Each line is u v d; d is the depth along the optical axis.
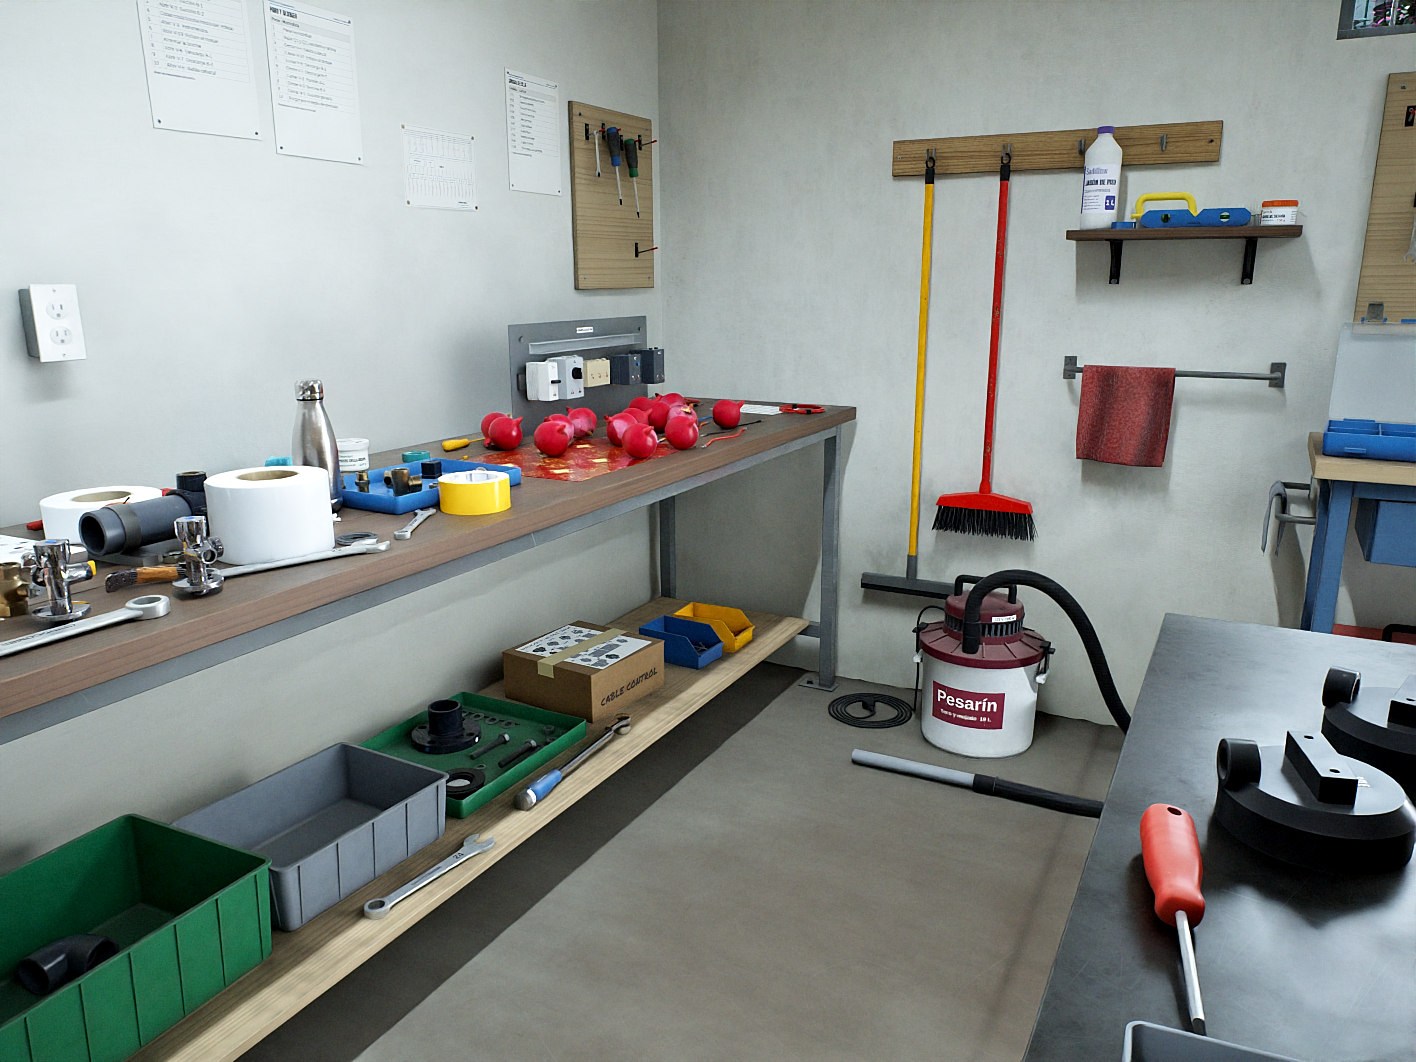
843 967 1.881
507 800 2.042
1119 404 2.601
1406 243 2.315
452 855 1.833
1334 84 2.326
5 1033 1.210
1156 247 2.564
